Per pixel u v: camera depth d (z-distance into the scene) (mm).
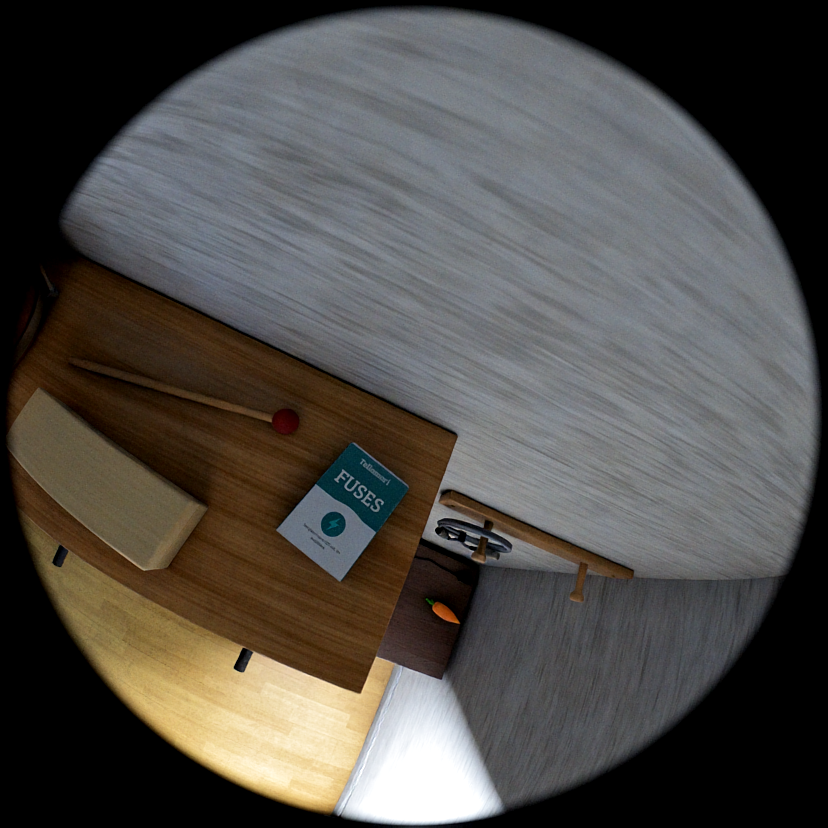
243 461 323
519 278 186
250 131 162
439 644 1181
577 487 389
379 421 368
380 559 322
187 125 167
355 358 327
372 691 1588
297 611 291
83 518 235
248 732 1398
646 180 121
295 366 367
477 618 1173
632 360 202
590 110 109
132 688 1326
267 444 333
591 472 345
